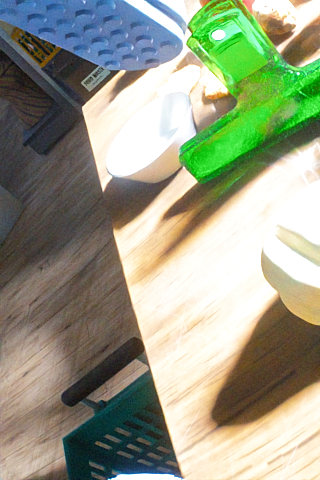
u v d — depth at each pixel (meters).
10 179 3.652
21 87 3.415
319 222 0.170
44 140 3.380
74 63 2.514
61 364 1.724
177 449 0.207
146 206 0.372
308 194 0.198
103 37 0.082
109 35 0.081
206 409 0.213
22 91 3.415
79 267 2.104
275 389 0.196
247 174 0.313
